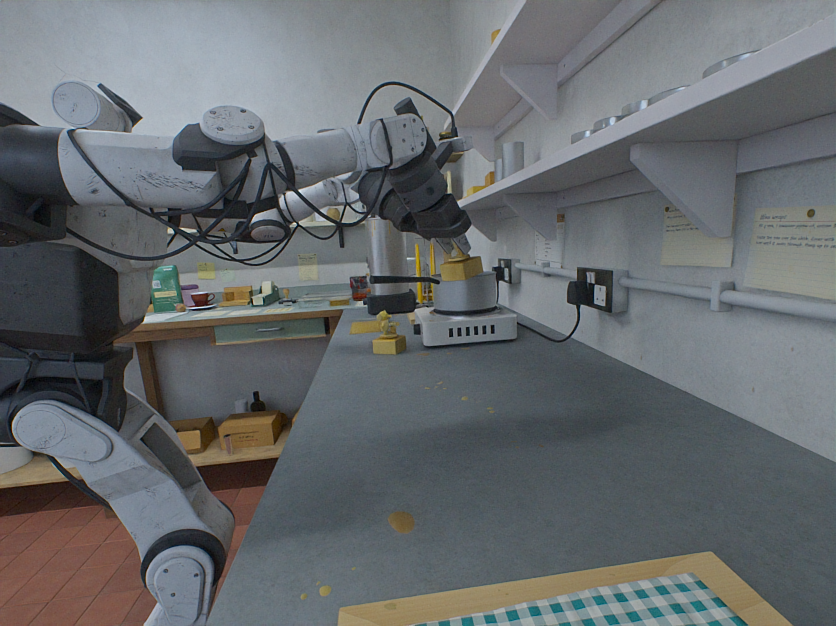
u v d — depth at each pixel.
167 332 1.866
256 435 2.164
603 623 0.288
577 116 1.018
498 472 0.506
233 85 2.222
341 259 2.460
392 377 0.887
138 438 0.771
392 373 0.914
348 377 0.904
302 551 0.393
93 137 0.511
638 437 0.571
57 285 0.635
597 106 0.929
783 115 0.444
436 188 0.761
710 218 0.574
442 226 0.810
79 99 0.649
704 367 0.681
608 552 0.371
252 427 2.154
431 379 0.860
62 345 0.675
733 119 0.449
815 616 0.300
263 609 0.332
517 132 1.425
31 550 1.796
